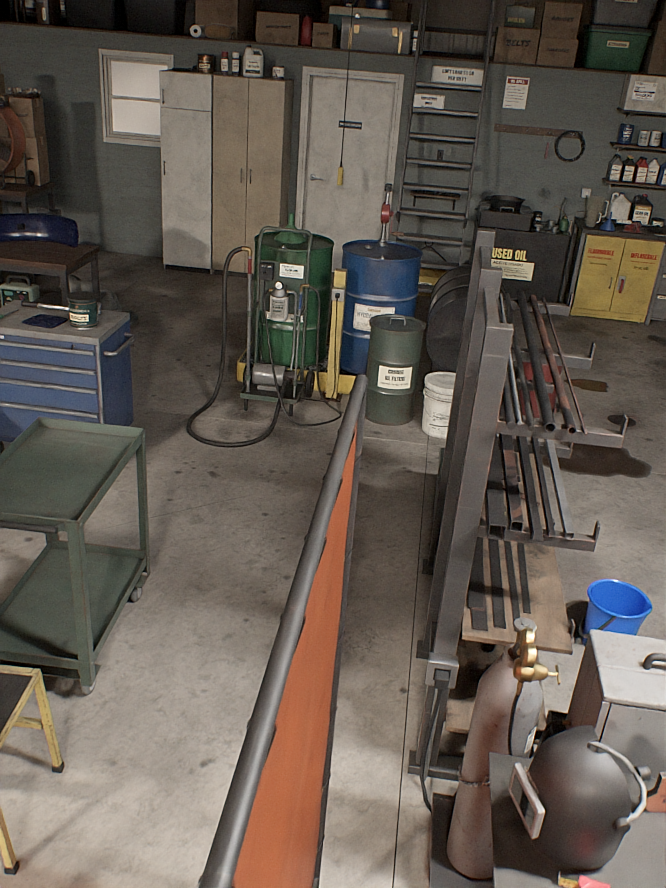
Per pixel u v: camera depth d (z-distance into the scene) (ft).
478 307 9.452
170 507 14.906
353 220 28.914
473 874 8.188
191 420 17.960
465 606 9.080
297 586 3.286
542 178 27.221
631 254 25.906
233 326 23.949
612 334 25.782
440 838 8.641
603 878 5.632
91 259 20.512
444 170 27.536
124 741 10.055
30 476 10.272
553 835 5.516
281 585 13.068
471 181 25.051
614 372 22.757
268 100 25.818
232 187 27.163
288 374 18.923
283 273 18.437
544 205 27.586
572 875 5.636
